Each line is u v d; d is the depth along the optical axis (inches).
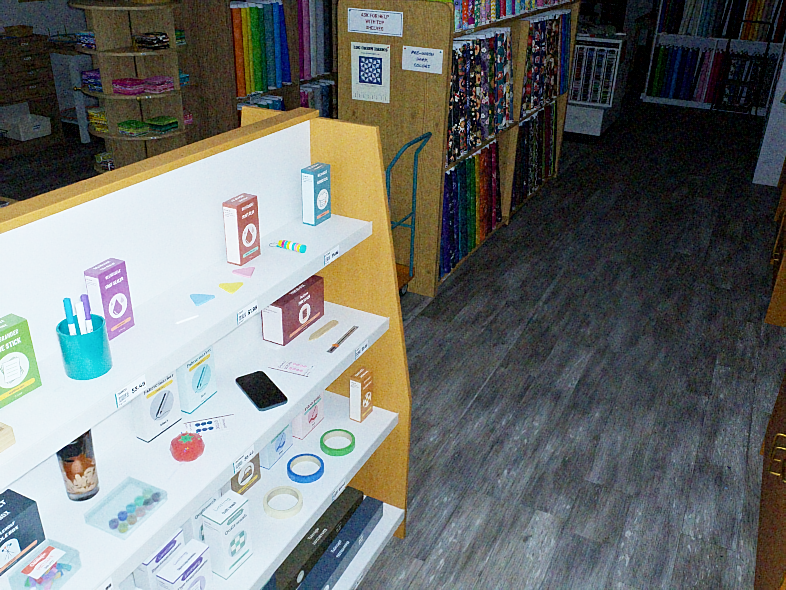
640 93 362.38
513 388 126.71
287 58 205.06
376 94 143.65
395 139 145.77
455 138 150.42
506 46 168.45
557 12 205.16
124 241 56.34
